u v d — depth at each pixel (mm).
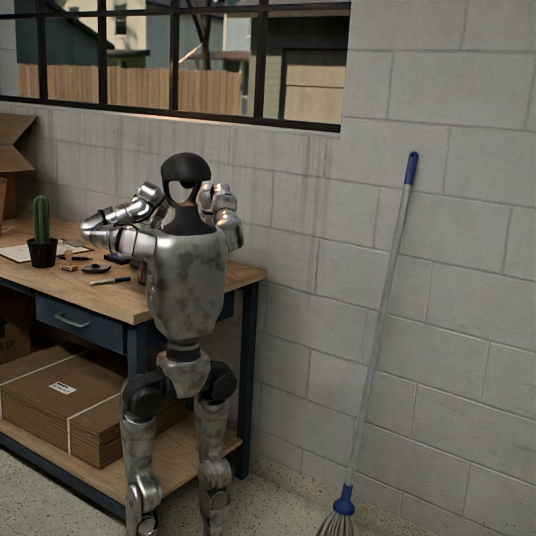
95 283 1954
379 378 2062
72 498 2267
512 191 1707
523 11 1609
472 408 1891
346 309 2087
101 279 2019
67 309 1952
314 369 2210
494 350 1818
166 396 1677
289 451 2349
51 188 2900
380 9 1828
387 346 2022
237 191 2264
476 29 1683
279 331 2271
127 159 2568
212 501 1868
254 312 2265
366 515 2191
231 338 2415
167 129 2407
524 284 1734
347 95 1940
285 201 2149
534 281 1717
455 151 1777
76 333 1948
